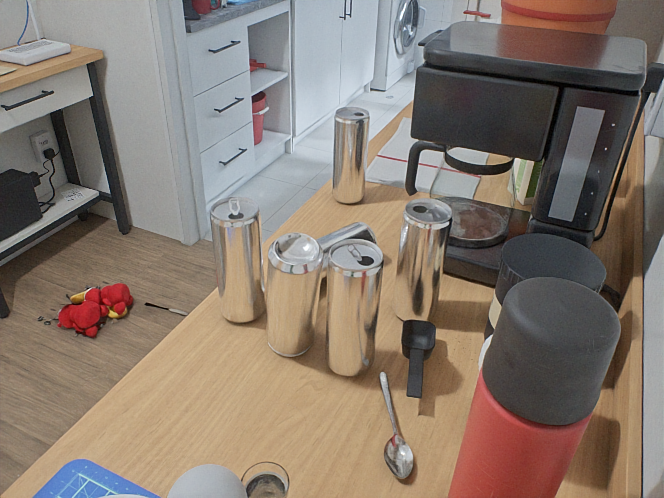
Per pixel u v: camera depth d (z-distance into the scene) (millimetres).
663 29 1305
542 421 346
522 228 840
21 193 2078
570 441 360
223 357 657
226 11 2269
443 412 599
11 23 2041
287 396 612
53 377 1790
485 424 379
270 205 2726
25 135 2215
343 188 939
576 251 628
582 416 347
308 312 607
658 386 510
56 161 2383
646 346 598
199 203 2371
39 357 1860
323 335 693
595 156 626
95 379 1788
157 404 598
